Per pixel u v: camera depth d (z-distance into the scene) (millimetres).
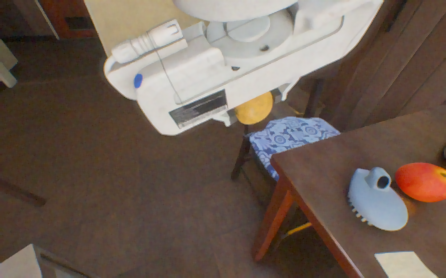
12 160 1295
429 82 905
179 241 936
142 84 123
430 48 880
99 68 2349
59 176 1204
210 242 934
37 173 1220
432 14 855
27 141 1424
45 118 1623
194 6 87
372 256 289
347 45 170
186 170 1247
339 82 1325
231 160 1313
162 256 889
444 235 315
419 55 916
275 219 554
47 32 2965
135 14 1930
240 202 1089
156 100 136
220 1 80
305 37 146
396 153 441
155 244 925
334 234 310
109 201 1084
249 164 1290
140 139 1452
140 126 1562
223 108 177
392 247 299
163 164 1281
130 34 2024
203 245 924
